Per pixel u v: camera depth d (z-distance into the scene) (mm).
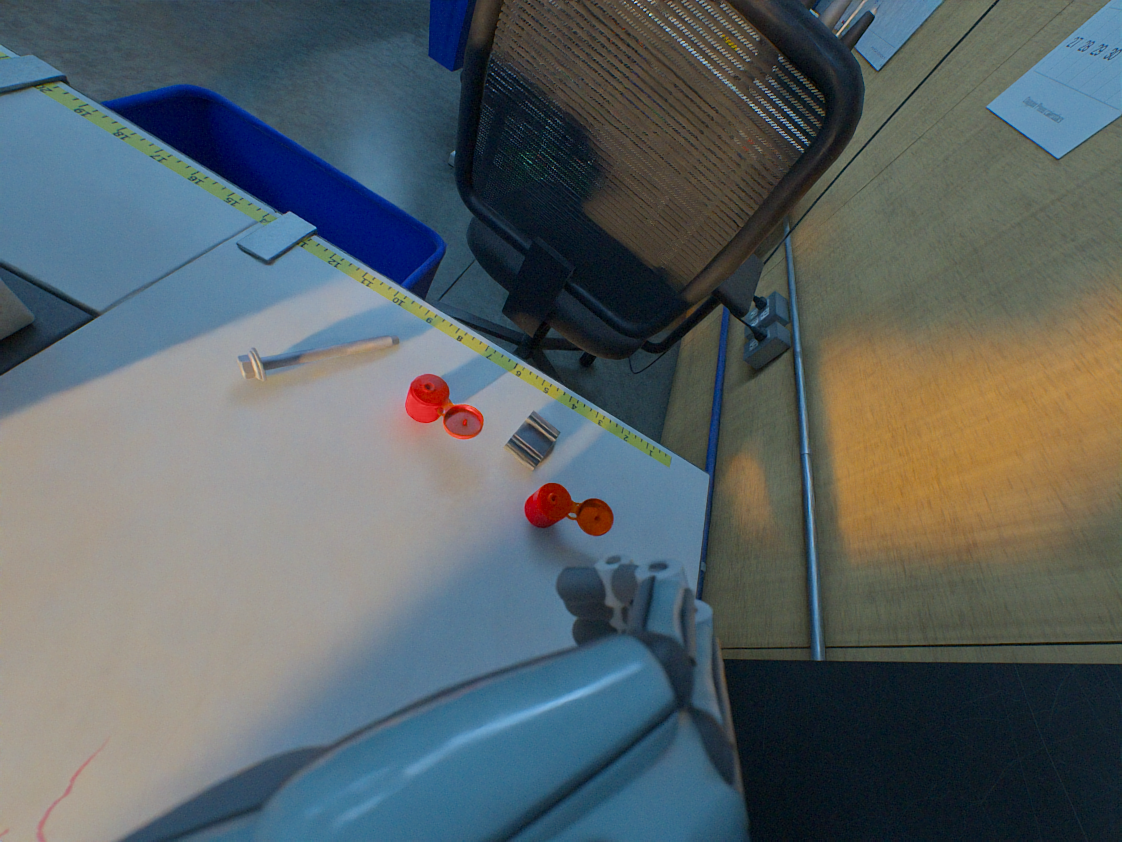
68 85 250
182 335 214
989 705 328
